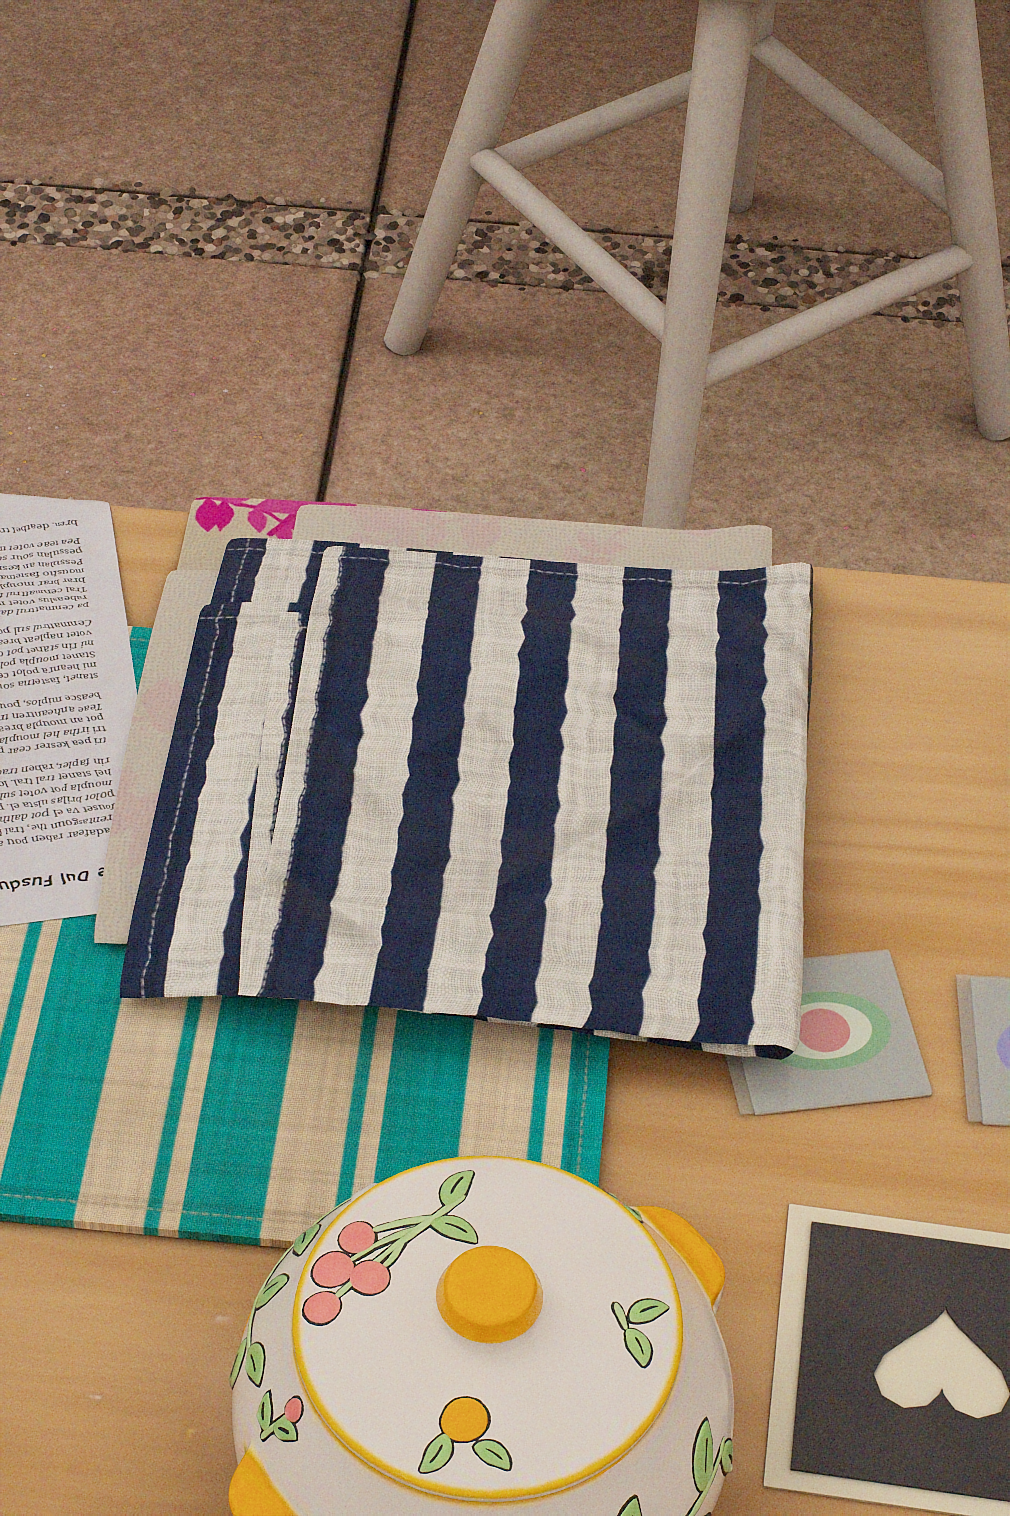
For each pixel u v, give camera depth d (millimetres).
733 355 1913
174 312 2172
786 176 2305
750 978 779
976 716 872
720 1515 700
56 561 900
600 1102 772
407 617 867
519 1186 671
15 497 919
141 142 2305
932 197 2000
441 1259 655
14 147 2295
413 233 2245
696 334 1870
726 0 1744
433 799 821
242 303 2182
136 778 835
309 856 806
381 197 2272
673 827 817
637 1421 634
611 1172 762
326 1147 759
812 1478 706
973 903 826
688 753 835
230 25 2411
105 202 2253
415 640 861
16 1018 783
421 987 773
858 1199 760
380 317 2178
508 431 2101
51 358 2134
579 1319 647
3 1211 743
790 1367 726
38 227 2234
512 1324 634
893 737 866
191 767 833
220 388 2119
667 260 2234
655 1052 788
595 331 2176
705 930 792
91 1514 694
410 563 893
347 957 779
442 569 891
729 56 1763
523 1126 766
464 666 855
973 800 851
